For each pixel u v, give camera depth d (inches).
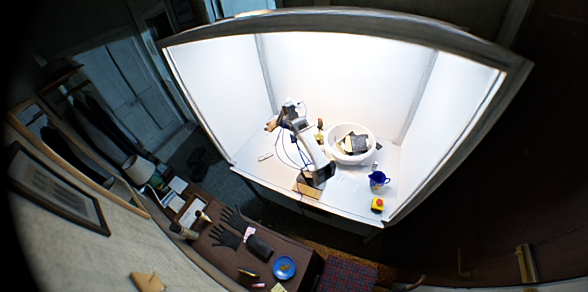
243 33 12.86
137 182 29.11
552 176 10.98
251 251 26.61
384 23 9.21
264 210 66.13
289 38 38.74
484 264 16.65
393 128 48.14
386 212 34.66
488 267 15.65
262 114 54.46
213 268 22.03
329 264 33.00
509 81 8.26
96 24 32.13
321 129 54.55
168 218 31.35
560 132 10.71
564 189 9.03
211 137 34.47
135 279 6.34
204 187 71.31
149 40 58.35
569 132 9.47
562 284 5.22
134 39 54.86
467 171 30.83
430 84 31.18
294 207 59.59
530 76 15.98
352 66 39.17
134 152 32.31
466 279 18.49
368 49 34.77
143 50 62.94
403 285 37.95
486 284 14.39
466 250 22.04
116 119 36.11
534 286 7.93
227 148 42.19
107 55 43.52
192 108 27.92
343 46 36.21
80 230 4.99
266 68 47.50
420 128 32.82
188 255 19.71
